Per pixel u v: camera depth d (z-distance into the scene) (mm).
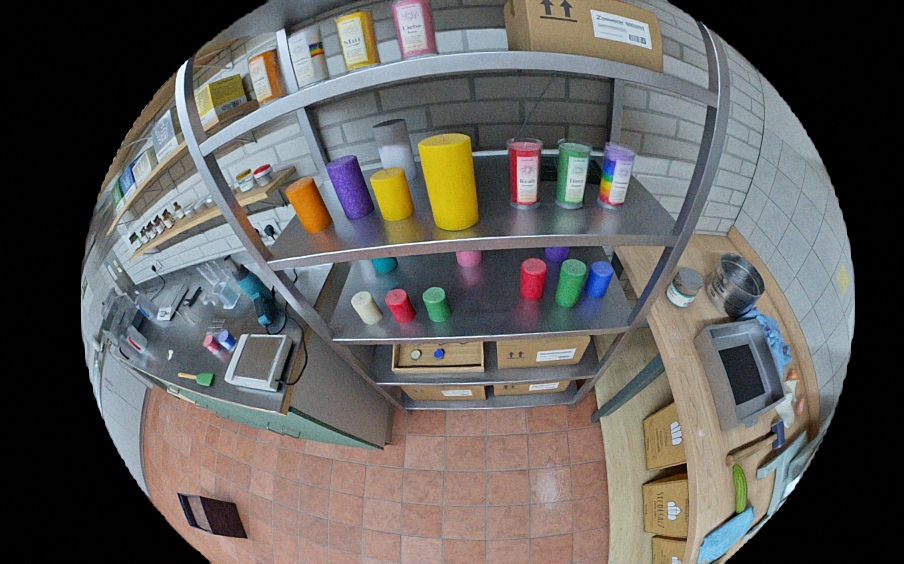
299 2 155
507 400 1335
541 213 513
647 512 786
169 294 984
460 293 848
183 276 1126
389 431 1372
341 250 499
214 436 1327
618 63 214
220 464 1180
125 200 455
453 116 652
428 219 532
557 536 929
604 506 998
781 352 505
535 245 487
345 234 534
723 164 644
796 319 506
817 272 377
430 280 896
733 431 431
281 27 278
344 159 487
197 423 1380
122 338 675
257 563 658
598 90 549
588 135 675
